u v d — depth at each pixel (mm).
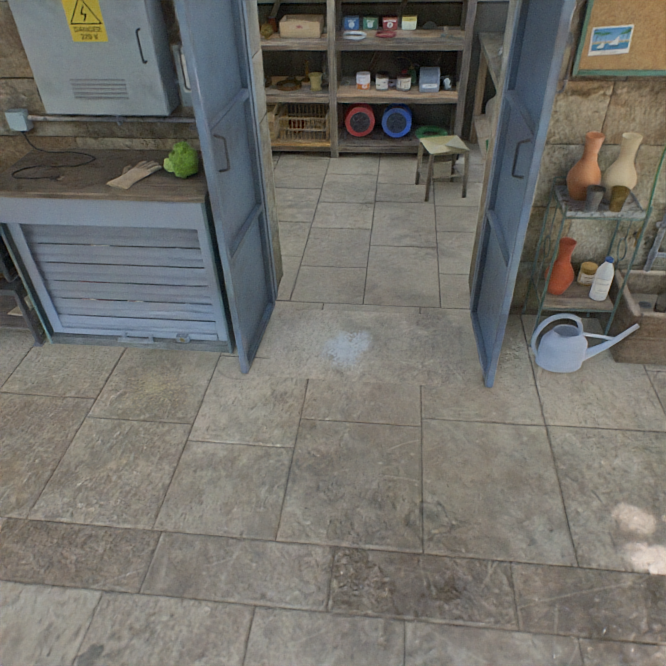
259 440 2479
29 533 2161
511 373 2757
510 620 1869
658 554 2031
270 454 2419
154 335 2944
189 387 2742
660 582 1953
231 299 2498
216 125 2111
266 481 2314
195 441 2490
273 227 3122
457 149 3979
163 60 2394
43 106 2684
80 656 1818
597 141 2361
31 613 1929
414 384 2716
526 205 2070
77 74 2401
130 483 2324
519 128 2241
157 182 2469
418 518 2166
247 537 2128
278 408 2621
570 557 2031
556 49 1737
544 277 2798
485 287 2846
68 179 2517
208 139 2046
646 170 2570
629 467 2320
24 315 2905
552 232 2812
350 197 4236
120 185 2422
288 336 3010
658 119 2429
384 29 4452
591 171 2432
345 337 2989
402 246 3691
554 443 2424
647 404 2580
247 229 2591
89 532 2158
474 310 3054
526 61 2154
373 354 2883
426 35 4287
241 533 2138
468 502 2214
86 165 2631
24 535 2155
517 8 2226
